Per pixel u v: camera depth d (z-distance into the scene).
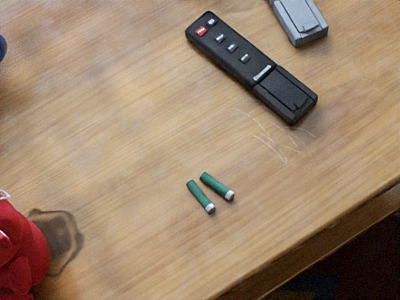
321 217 0.773
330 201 0.780
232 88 0.849
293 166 0.800
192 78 0.859
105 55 0.882
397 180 0.788
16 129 0.847
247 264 0.757
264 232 0.770
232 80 0.853
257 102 0.838
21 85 0.873
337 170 0.794
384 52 0.854
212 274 0.755
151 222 0.785
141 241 0.777
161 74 0.864
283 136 0.817
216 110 0.838
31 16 0.916
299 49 0.864
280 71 0.833
